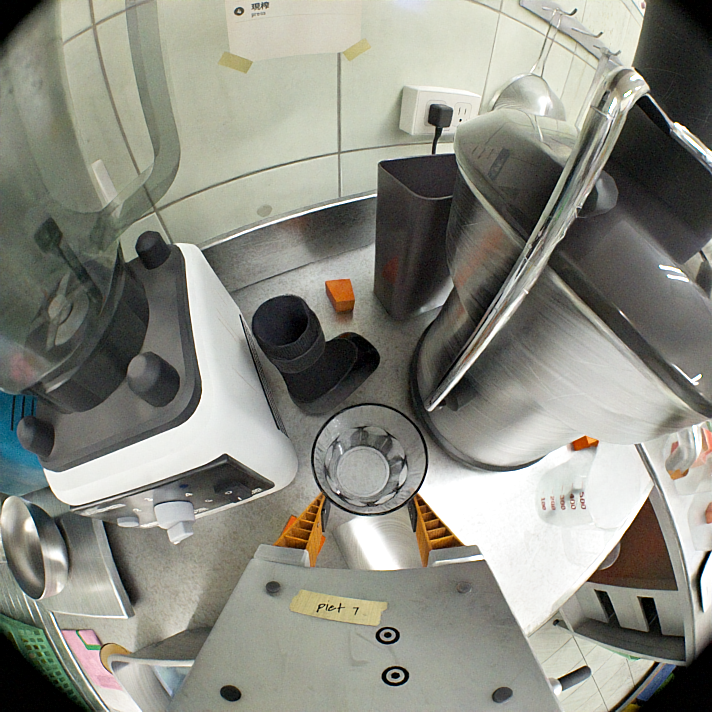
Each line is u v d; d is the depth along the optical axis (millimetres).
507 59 263
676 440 279
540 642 558
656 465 263
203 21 122
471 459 265
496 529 250
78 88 99
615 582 341
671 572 203
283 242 387
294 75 220
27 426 84
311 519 155
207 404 141
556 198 53
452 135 376
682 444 101
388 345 373
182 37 126
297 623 63
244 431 162
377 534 251
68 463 101
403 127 324
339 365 279
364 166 370
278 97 236
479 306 135
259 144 276
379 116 308
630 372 70
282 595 77
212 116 219
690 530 176
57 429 107
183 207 289
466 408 222
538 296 93
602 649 405
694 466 230
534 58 263
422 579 87
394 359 362
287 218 358
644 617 229
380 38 209
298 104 254
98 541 176
